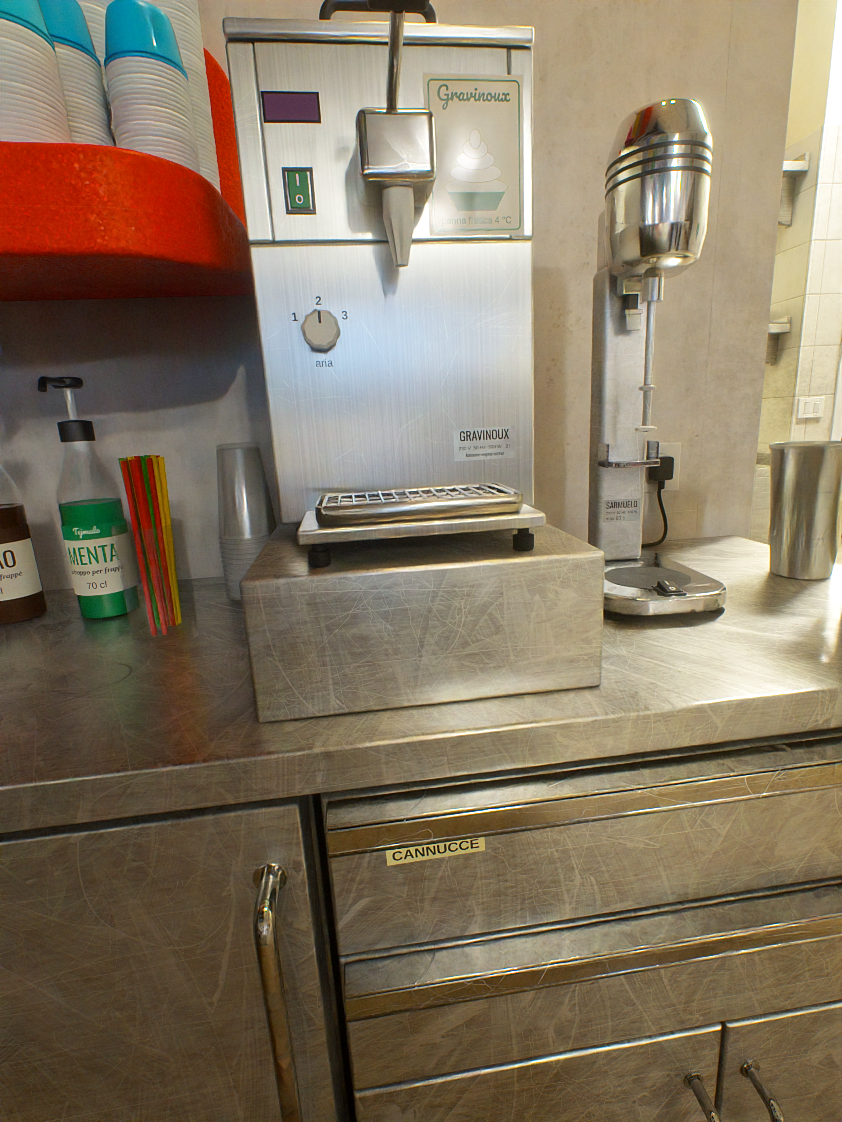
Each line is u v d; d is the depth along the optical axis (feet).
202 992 1.494
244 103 1.487
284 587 1.408
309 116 1.511
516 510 1.516
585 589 1.517
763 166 2.921
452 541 1.713
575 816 1.401
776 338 8.124
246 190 1.534
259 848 1.414
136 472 2.007
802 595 2.260
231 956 1.479
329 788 1.392
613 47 2.703
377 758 1.390
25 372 2.704
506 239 1.657
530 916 1.582
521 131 1.586
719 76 2.793
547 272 2.906
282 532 2.008
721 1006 1.765
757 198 2.955
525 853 1.528
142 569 2.090
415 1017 1.614
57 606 2.641
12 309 2.636
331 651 1.464
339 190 1.563
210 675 1.805
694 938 1.552
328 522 1.454
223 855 1.406
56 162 1.518
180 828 1.373
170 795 1.341
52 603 2.693
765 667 1.661
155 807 1.344
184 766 1.334
